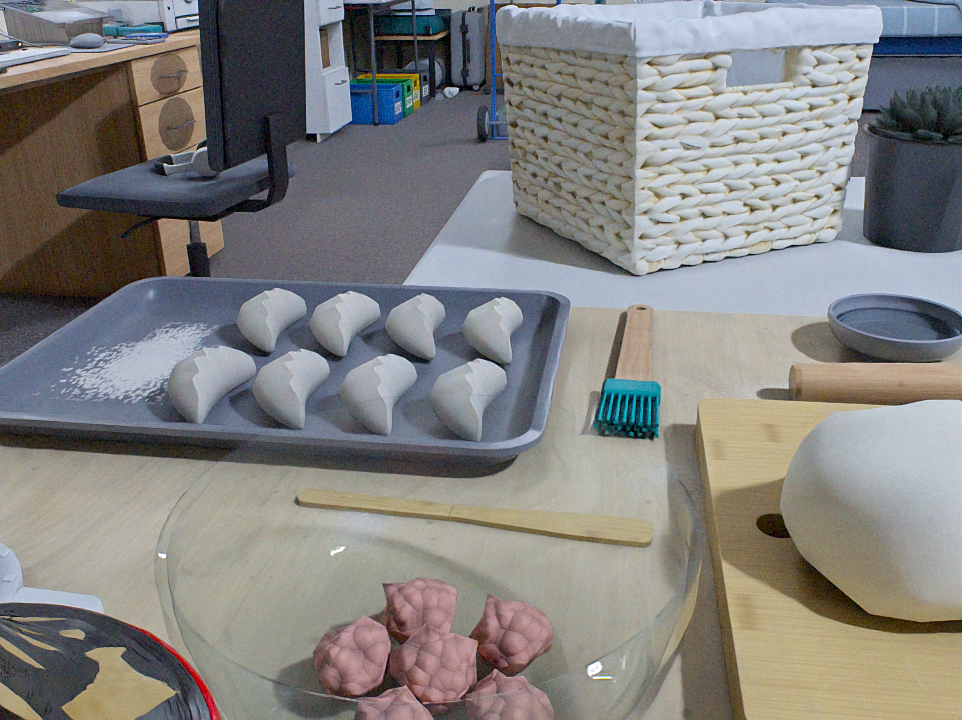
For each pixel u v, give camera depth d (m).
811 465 0.353
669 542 0.411
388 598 0.342
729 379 0.563
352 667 0.314
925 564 0.315
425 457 0.470
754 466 0.431
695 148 0.775
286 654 0.350
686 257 0.815
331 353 0.606
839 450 0.349
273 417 0.510
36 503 0.450
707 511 0.421
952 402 0.364
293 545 0.414
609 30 0.736
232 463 0.482
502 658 0.318
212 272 3.089
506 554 0.405
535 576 0.391
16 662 0.147
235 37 2.031
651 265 0.799
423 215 3.698
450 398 0.494
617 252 0.807
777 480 0.420
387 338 0.627
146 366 0.586
